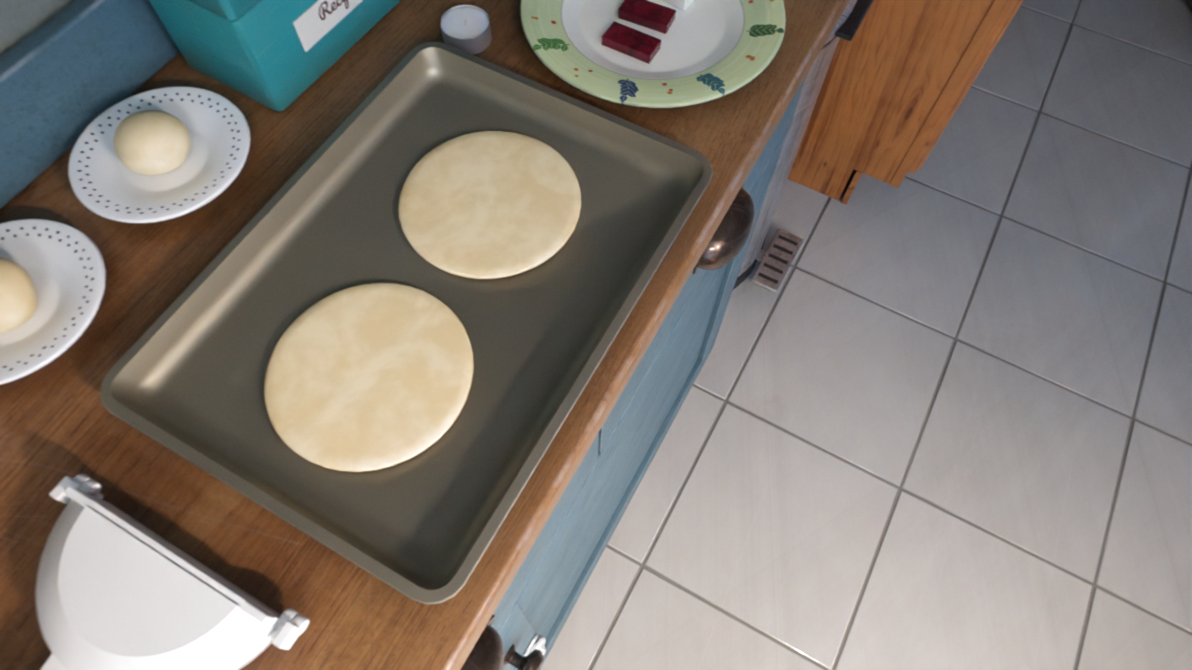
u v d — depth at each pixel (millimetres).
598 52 574
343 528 407
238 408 443
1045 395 1384
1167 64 1784
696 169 510
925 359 1414
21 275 445
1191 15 1864
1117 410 1374
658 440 1149
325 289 481
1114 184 1614
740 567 1233
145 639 352
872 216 1565
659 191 522
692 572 1228
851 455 1324
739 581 1222
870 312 1458
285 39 520
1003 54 1790
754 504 1281
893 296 1476
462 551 404
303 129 545
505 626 585
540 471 430
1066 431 1352
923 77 1252
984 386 1390
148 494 420
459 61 551
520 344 465
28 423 438
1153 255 1531
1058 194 1599
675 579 1222
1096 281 1500
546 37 566
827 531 1262
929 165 1630
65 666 354
